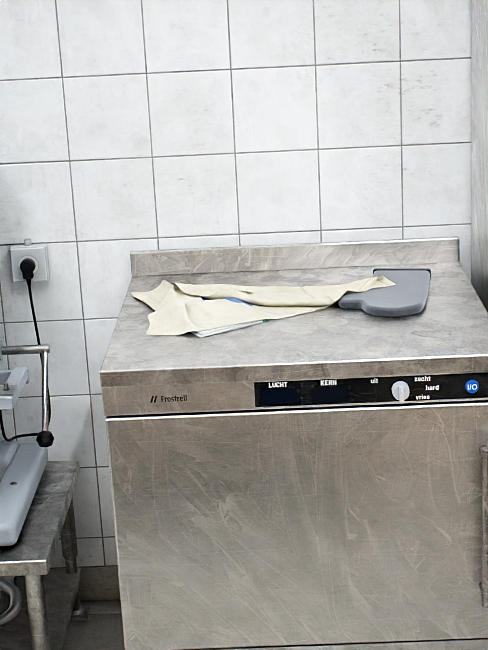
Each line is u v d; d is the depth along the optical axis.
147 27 3.171
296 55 3.186
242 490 2.715
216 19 3.164
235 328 2.850
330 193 3.283
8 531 2.953
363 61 3.189
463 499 2.716
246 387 2.651
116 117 3.234
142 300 3.070
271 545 2.751
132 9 3.159
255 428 2.676
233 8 3.156
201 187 3.282
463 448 2.684
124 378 2.637
